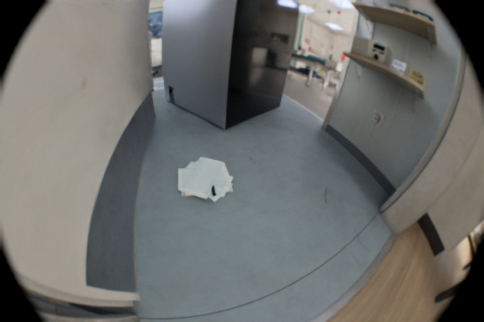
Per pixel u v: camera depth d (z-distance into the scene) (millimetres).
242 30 456
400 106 394
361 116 657
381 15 194
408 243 297
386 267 255
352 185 568
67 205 103
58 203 84
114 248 196
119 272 174
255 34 517
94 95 186
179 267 288
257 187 517
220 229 387
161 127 758
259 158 637
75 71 104
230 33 444
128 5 179
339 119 825
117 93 298
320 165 650
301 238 381
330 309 202
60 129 98
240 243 362
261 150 682
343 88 723
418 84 193
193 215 409
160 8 2416
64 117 104
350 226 408
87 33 89
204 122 833
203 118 871
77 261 82
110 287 122
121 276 173
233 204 455
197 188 443
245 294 258
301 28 2759
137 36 351
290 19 595
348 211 458
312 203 482
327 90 2872
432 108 208
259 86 782
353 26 434
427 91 207
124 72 321
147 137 619
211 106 744
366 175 637
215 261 317
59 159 98
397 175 476
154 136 687
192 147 647
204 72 650
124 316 115
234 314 215
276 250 352
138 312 163
